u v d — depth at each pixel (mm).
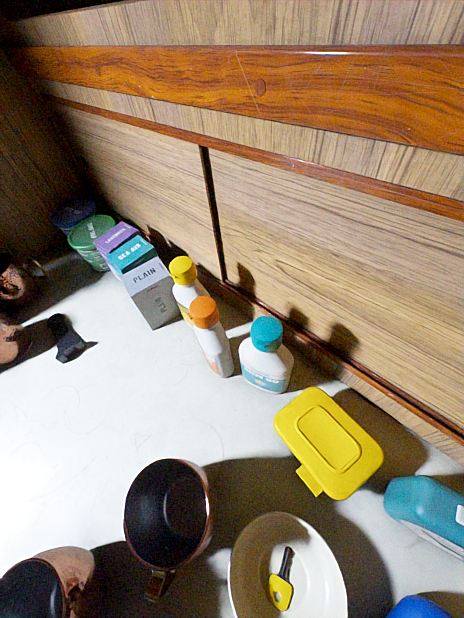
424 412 302
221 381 409
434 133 131
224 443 359
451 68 114
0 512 361
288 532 288
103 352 480
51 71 387
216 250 404
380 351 298
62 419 421
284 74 163
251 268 383
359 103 145
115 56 265
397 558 269
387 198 175
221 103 210
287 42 158
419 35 120
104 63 285
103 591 275
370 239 219
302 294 335
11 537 341
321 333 361
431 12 113
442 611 226
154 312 454
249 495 321
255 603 262
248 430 362
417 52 119
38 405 443
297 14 146
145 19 220
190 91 225
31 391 461
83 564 264
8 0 442
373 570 268
